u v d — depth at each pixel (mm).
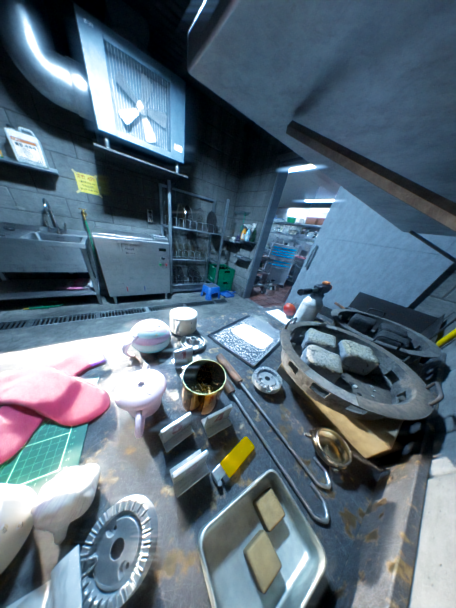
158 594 154
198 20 78
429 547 154
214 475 226
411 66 70
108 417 276
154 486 215
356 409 292
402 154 128
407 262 1214
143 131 1405
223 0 64
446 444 239
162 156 1525
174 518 195
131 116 1300
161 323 422
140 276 1999
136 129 1378
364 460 284
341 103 94
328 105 97
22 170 1469
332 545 197
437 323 960
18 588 146
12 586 146
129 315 1896
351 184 203
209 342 499
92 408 274
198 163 2118
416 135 107
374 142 121
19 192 1527
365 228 1371
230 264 3133
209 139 2035
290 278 4366
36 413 254
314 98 94
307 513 217
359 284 1482
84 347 400
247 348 487
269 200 2144
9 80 1221
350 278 1530
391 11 56
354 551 190
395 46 65
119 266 1815
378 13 57
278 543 189
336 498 234
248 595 159
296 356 321
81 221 1856
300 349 420
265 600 158
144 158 1677
